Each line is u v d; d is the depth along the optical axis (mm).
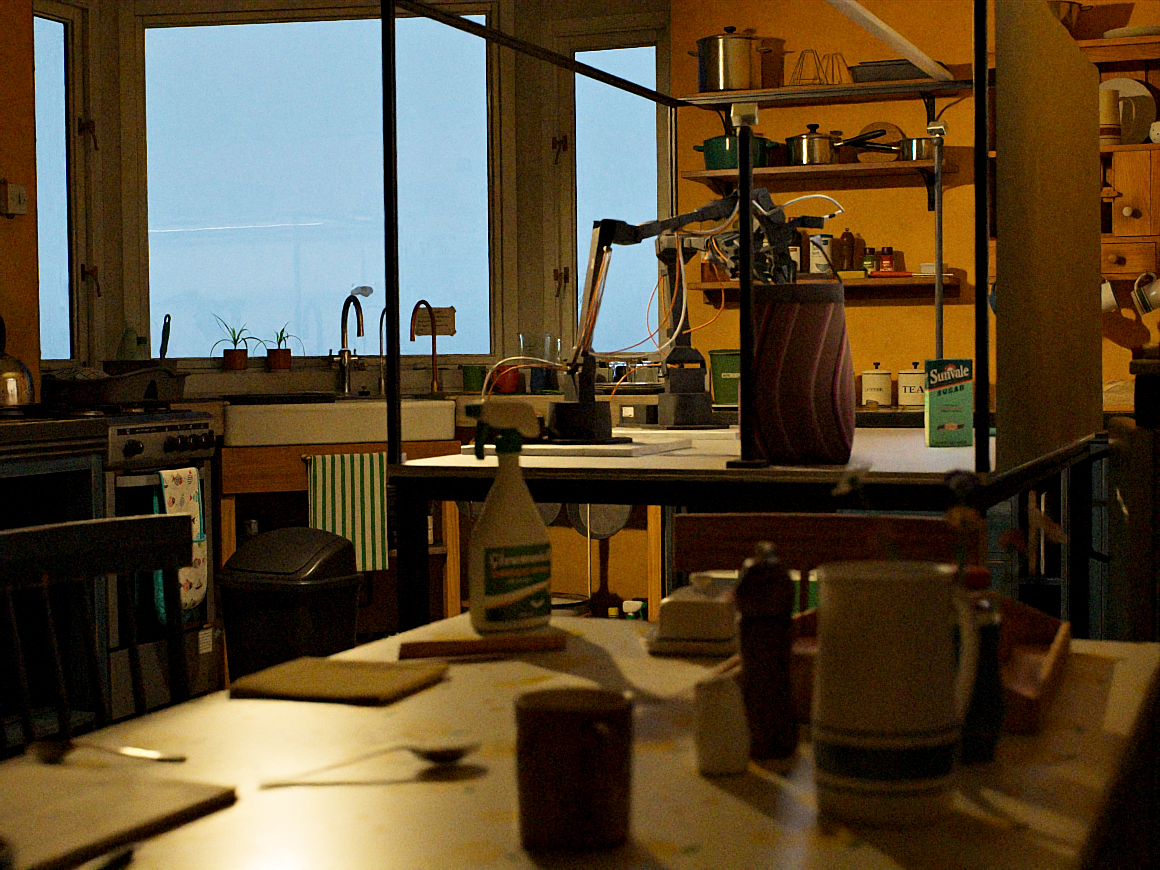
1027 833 1207
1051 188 3488
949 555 2211
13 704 4791
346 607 4935
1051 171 3495
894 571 1309
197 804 1284
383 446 5788
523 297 6513
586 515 5714
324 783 1377
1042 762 1416
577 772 1170
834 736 1241
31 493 4757
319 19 6222
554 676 1824
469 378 6216
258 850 1190
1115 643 1977
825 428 3076
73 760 1462
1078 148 3882
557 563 6383
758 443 3106
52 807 1269
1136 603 3183
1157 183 5356
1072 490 4302
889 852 1169
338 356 6134
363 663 1842
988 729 1406
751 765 1421
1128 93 5559
